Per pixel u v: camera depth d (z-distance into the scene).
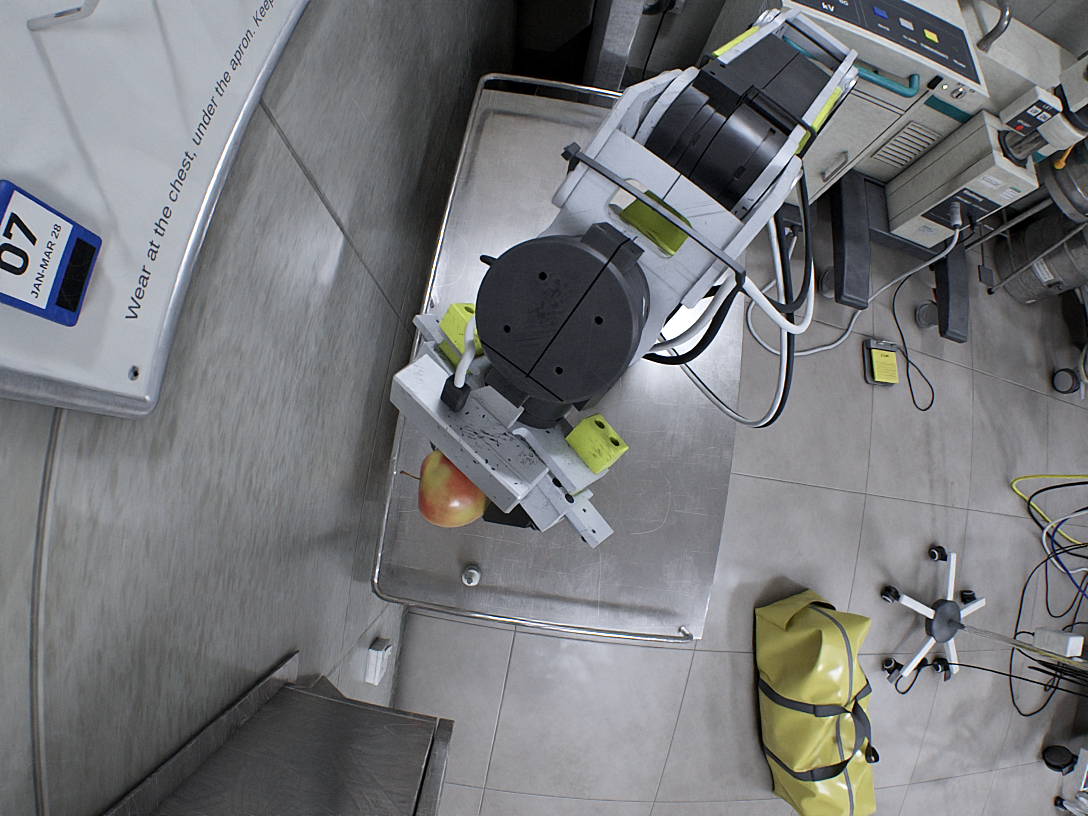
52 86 0.121
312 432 0.511
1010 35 0.760
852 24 0.664
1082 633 1.406
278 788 0.306
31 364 0.146
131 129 0.167
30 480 0.162
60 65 0.120
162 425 0.258
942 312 1.373
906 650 1.407
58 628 0.179
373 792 0.333
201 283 0.272
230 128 0.239
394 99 0.529
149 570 0.255
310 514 0.537
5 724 0.140
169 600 0.278
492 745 1.367
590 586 0.609
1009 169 0.882
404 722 0.462
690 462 0.629
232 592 0.367
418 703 1.381
